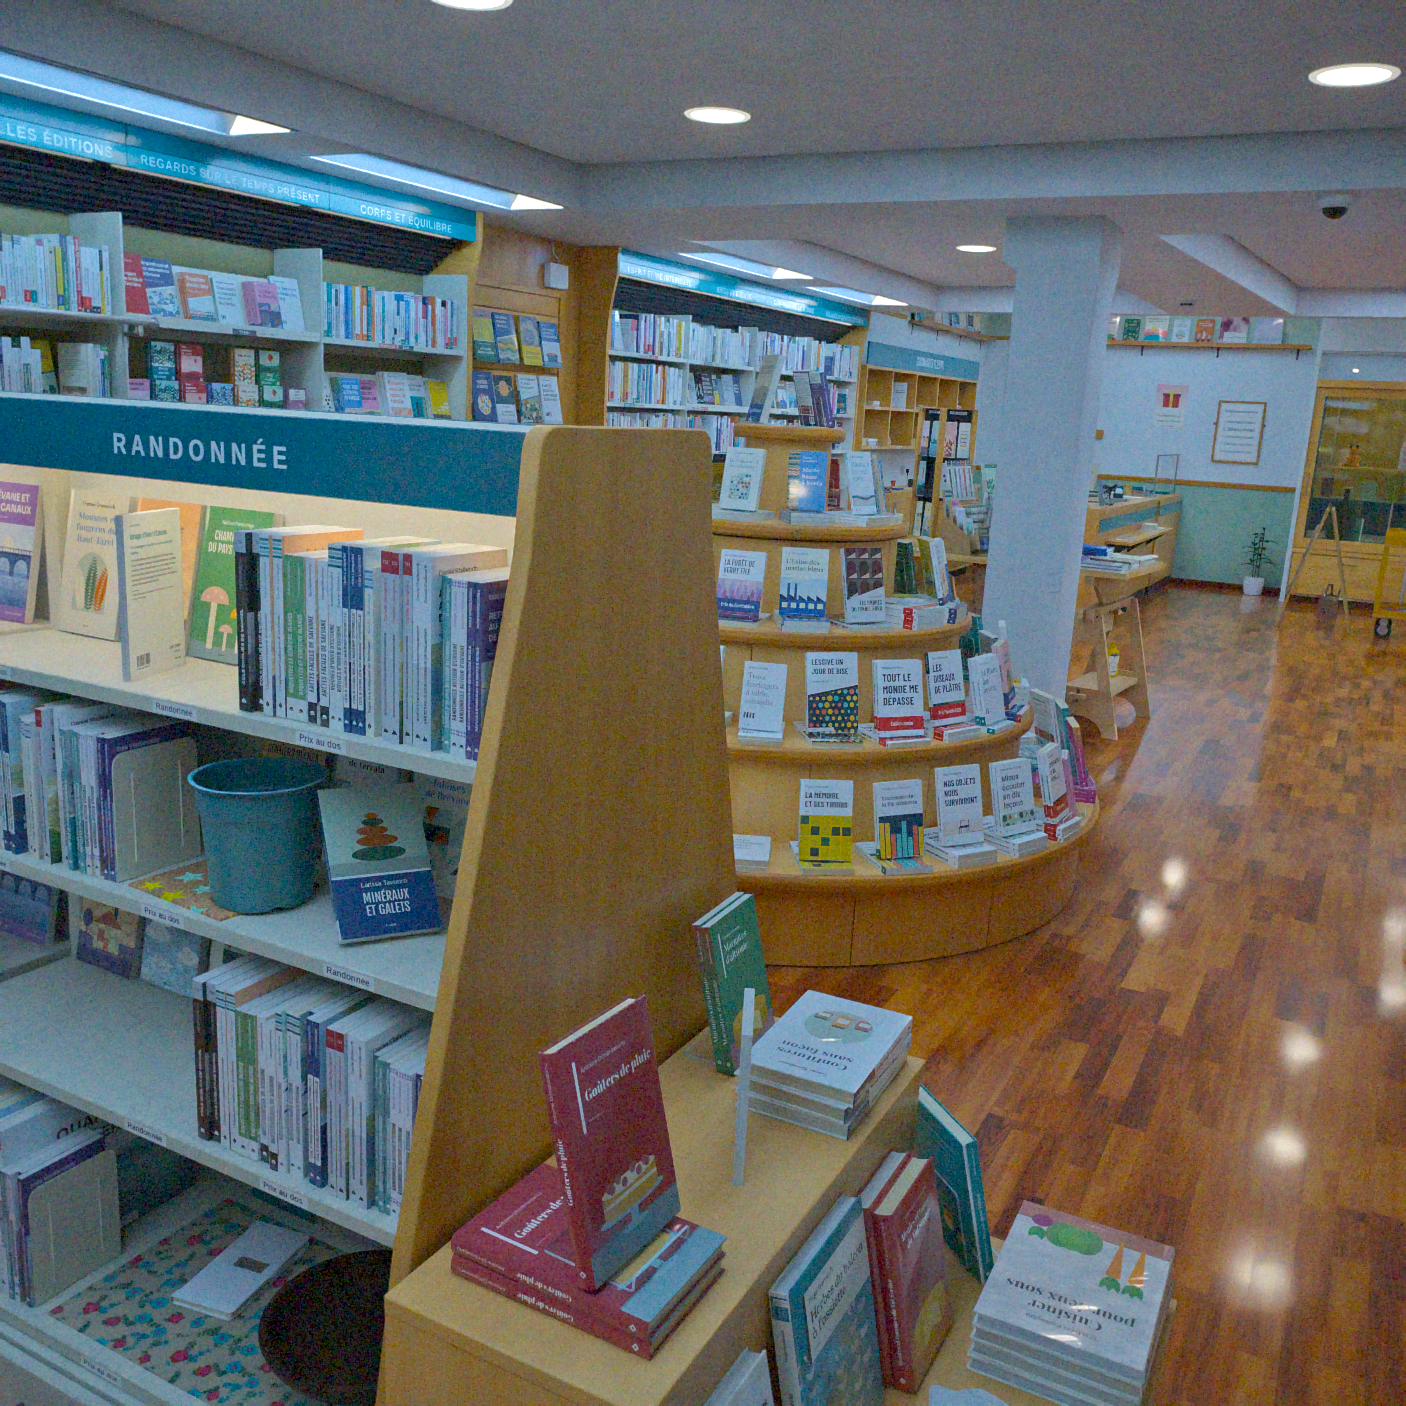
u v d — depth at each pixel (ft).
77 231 14.116
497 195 17.841
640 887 5.367
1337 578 39.046
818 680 12.159
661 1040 5.760
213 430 5.031
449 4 10.751
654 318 23.834
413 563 4.442
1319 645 31.691
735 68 12.353
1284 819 17.073
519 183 16.719
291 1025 4.817
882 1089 5.545
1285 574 39.685
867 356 33.015
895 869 11.520
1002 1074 9.995
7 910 6.948
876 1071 5.378
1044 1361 5.227
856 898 11.630
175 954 6.366
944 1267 5.591
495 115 14.982
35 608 6.625
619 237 20.733
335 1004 4.880
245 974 5.076
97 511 6.162
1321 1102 9.829
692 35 11.331
